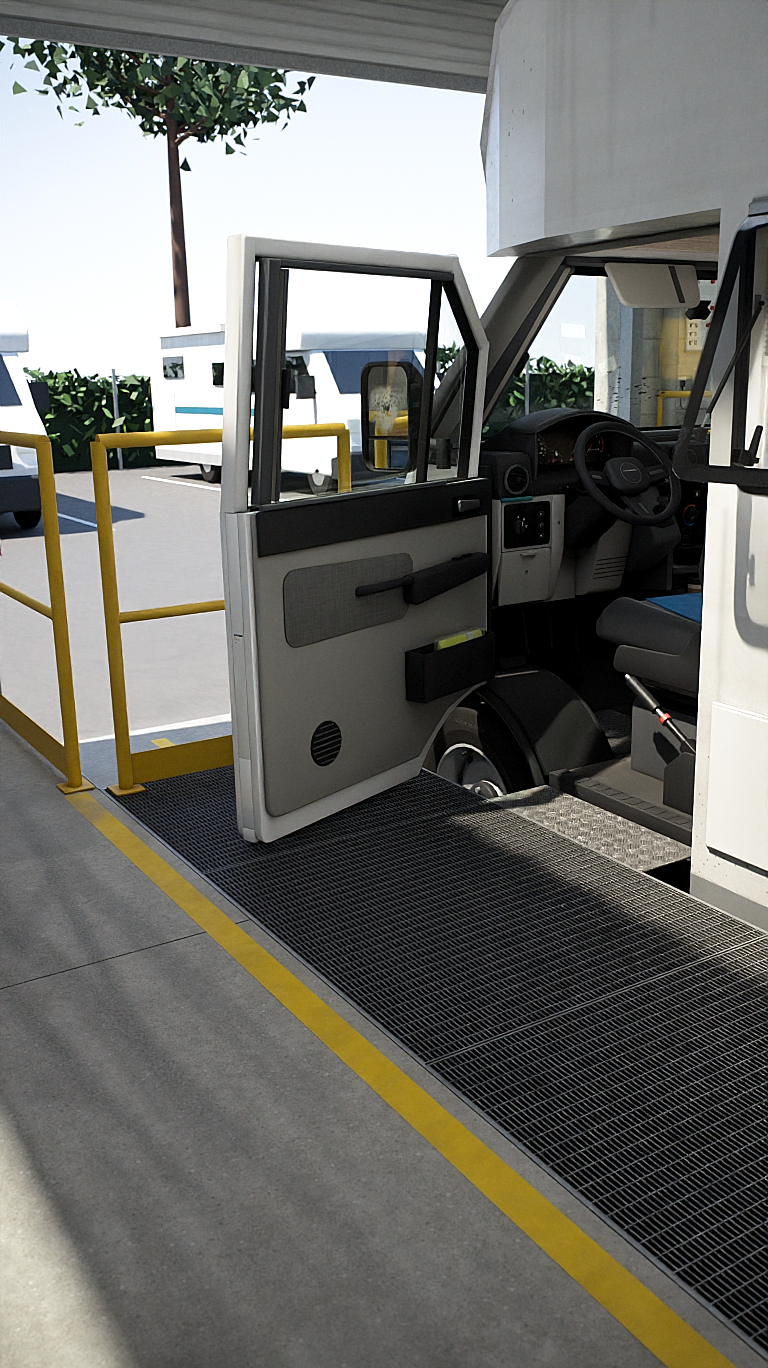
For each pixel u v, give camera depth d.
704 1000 2.298
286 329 2.769
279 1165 1.836
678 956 2.458
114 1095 2.026
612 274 3.512
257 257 2.689
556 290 3.571
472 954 2.493
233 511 2.832
